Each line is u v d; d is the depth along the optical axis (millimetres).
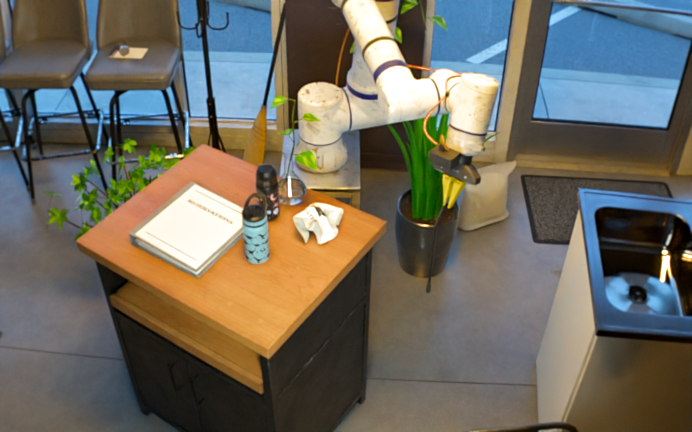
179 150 3683
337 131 2741
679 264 2498
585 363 2260
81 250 2282
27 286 3362
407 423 2885
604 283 2251
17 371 2989
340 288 2340
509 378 3058
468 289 3438
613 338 2150
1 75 3353
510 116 3971
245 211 2130
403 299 3383
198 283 2151
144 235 2234
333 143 2760
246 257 2220
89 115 3967
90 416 2846
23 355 3056
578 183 4041
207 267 2196
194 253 2198
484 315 3320
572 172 4127
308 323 2228
